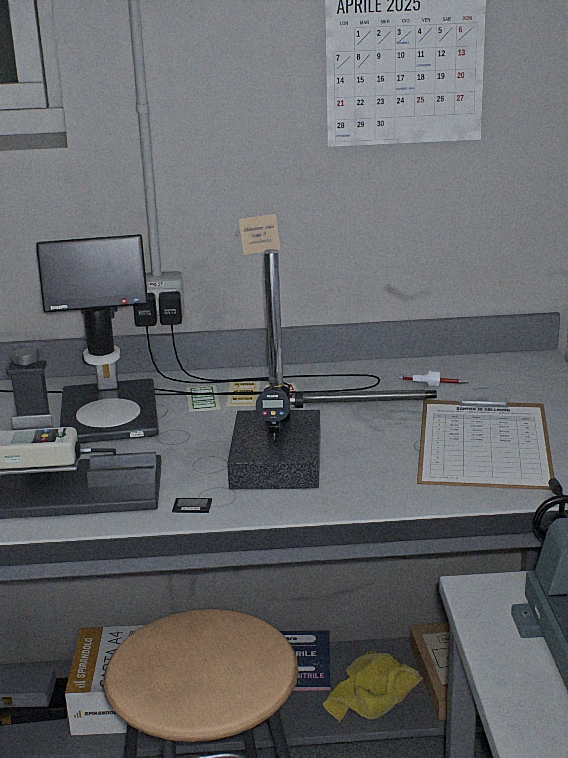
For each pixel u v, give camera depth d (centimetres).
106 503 177.6
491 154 218.3
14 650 258.6
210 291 226.0
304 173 217.4
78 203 216.9
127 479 182.1
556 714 144.1
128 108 210.2
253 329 228.9
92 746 228.0
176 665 189.8
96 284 195.7
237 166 216.0
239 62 208.1
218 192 217.8
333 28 206.3
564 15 208.4
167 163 214.9
